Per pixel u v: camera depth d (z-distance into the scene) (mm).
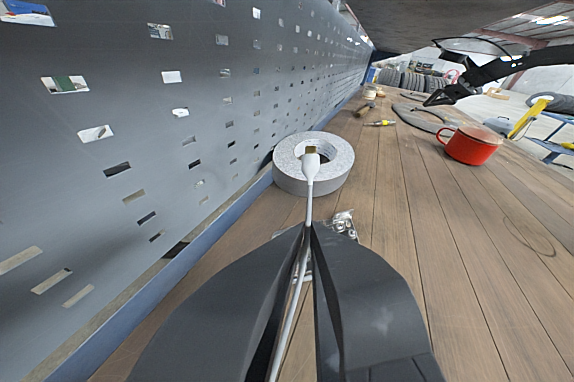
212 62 127
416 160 366
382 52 1327
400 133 496
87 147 83
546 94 6173
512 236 222
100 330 126
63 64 68
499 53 20924
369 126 510
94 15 71
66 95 72
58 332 98
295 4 196
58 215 82
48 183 75
